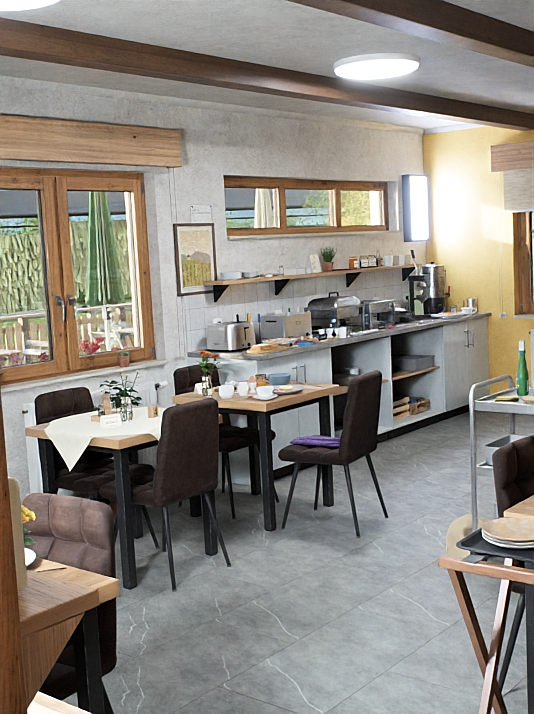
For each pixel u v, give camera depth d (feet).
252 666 12.033
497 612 9.093
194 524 18.417
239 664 12.107
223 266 22.832
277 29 15.070
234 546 16.926
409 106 21.992
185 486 15.119
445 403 27.249
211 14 13.896
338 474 21.824
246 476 21.251
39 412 16.656
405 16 12.984
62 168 19.093
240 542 17.139
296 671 11.824
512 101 24.541
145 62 15.576
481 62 18.826
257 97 21.765
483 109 24.845
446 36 14.220
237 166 23.099
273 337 23.068
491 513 18.138
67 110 19.064
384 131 28.117
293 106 23.452
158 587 15.046
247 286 23.483
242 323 21.702
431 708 10.718
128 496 14.896
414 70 19.333
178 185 21.561
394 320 26.072
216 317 22.644
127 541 14.913
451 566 8.360
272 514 17.691
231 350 21.469
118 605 14.361
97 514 9.090
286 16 14.249
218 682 11.633
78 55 14.505
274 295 24.316
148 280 21.391
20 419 18.444
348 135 26.689
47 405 16.780
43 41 13.996
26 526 9.665
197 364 19.933
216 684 11.582
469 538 8.693
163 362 21.250
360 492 20.151
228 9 13.658
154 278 21.356
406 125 28.501
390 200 28.958
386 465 22.461
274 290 24.309
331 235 26.223
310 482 21.220
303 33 15.448
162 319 21.354
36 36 13.897
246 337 21.759
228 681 11.645
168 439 14.633
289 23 14.706
